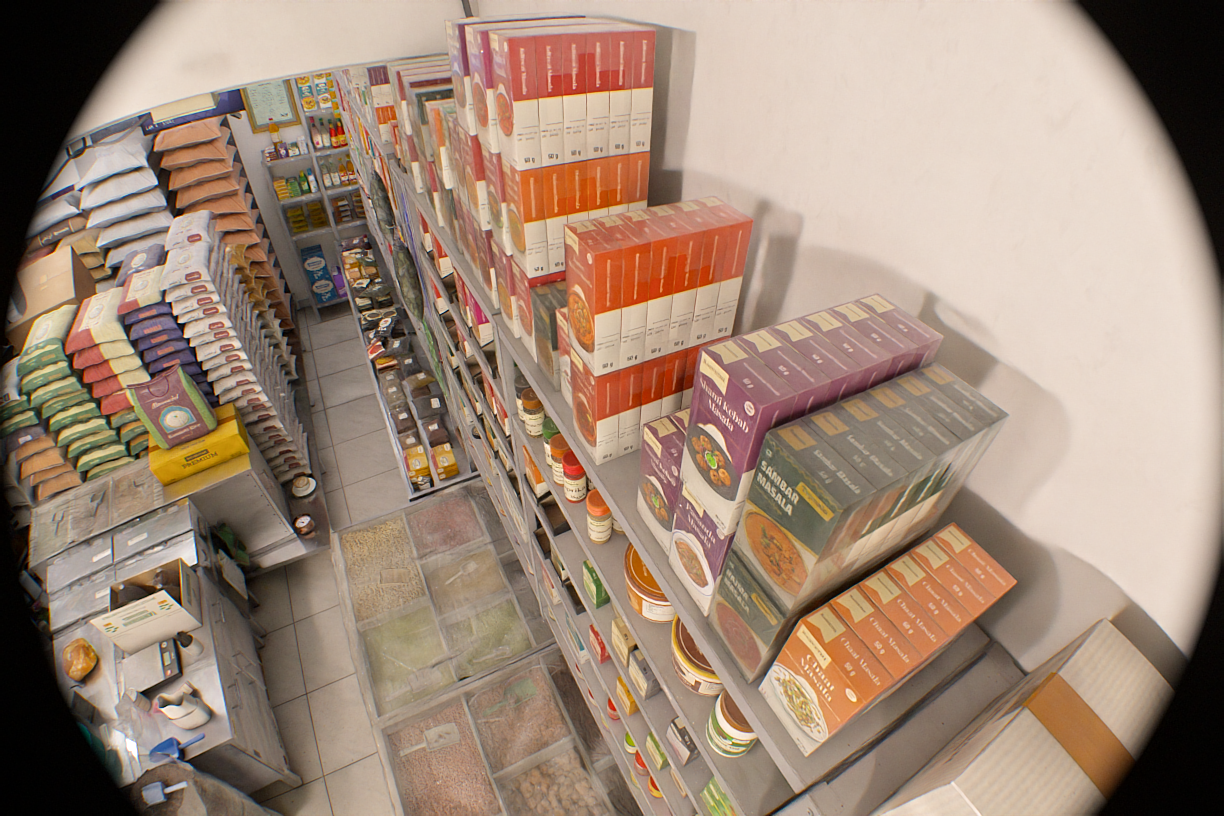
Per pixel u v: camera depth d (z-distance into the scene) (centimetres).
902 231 56.8
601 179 80.9
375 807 227.3
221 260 293.4
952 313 54.7
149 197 338.4
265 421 309.4
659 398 77.0
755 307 83.6
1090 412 44.6
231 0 115.9
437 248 155.9
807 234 69.4
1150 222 35.3
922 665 51.4
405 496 359.5
